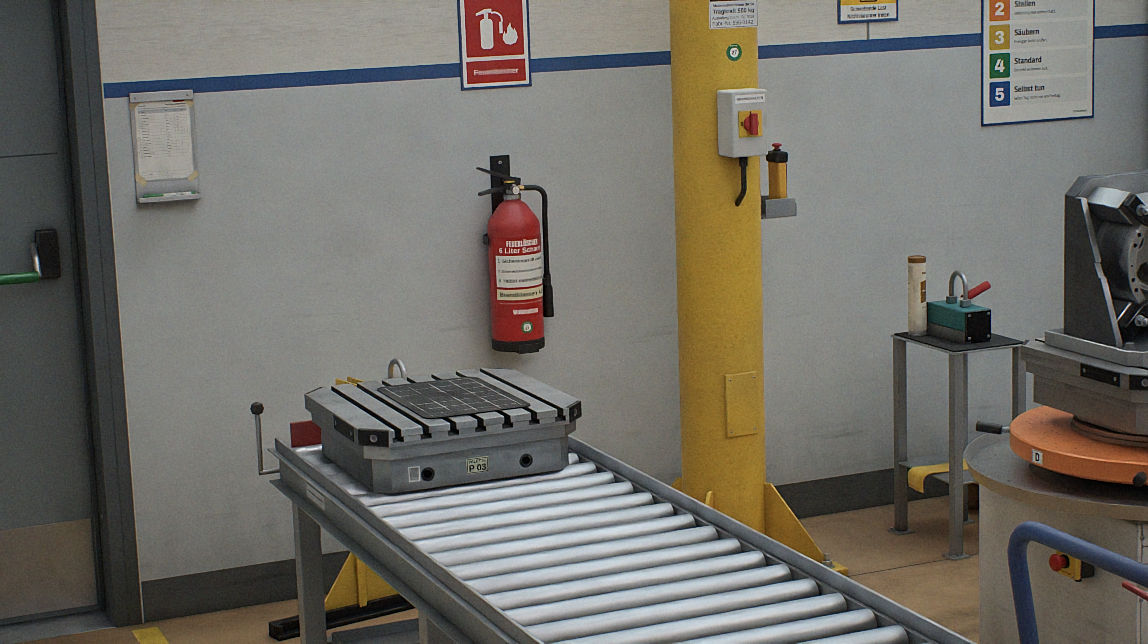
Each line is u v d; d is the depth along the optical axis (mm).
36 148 5470
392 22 5656
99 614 5715
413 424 4192
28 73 5433
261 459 4655
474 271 5864
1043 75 6531
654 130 6022
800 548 5855
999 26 6437
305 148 5612
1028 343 4842
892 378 6481
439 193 5786
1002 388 6655
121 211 5439
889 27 6284
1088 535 4574
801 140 6222
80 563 5685
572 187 5945
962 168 6466
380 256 5745
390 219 5740
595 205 5983
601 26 5905
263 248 5608
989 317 5946
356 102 5650
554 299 5976
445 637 3772
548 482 4248
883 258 6401
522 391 4502
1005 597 4904
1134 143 6716
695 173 5652
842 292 6360
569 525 3951
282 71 5555
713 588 3545
